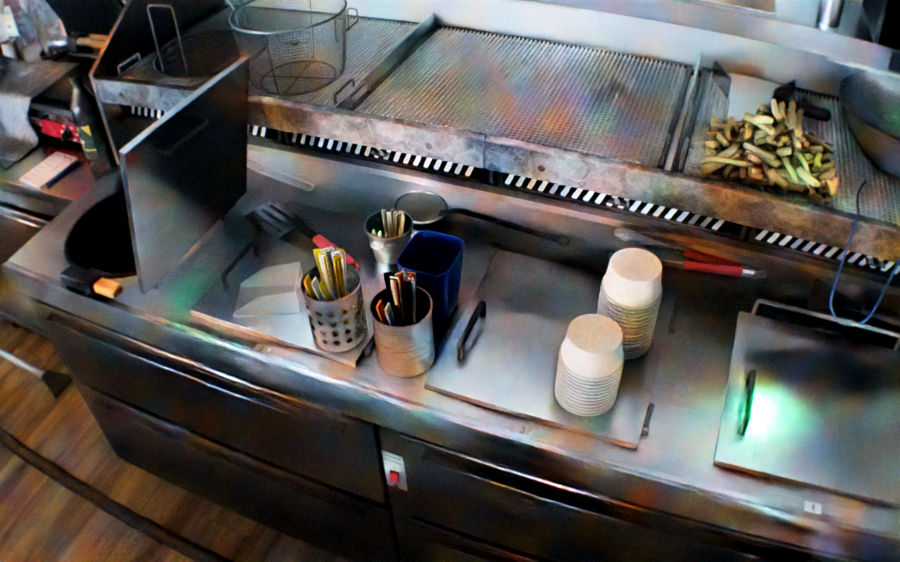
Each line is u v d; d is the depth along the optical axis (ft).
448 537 4.797
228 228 5.144
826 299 4.376
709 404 3.832
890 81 4.460
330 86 5.120
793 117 3.921
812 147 4.112
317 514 5.405
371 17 6.079
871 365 3.899
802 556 3.491
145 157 3.935
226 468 5.546
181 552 6.266
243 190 5.345
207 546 6.425
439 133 4.422
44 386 7.921
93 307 4.628
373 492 4.780
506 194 4.771
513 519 4.308
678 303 4.428
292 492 5.142
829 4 3.948
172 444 5.708
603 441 3.691
